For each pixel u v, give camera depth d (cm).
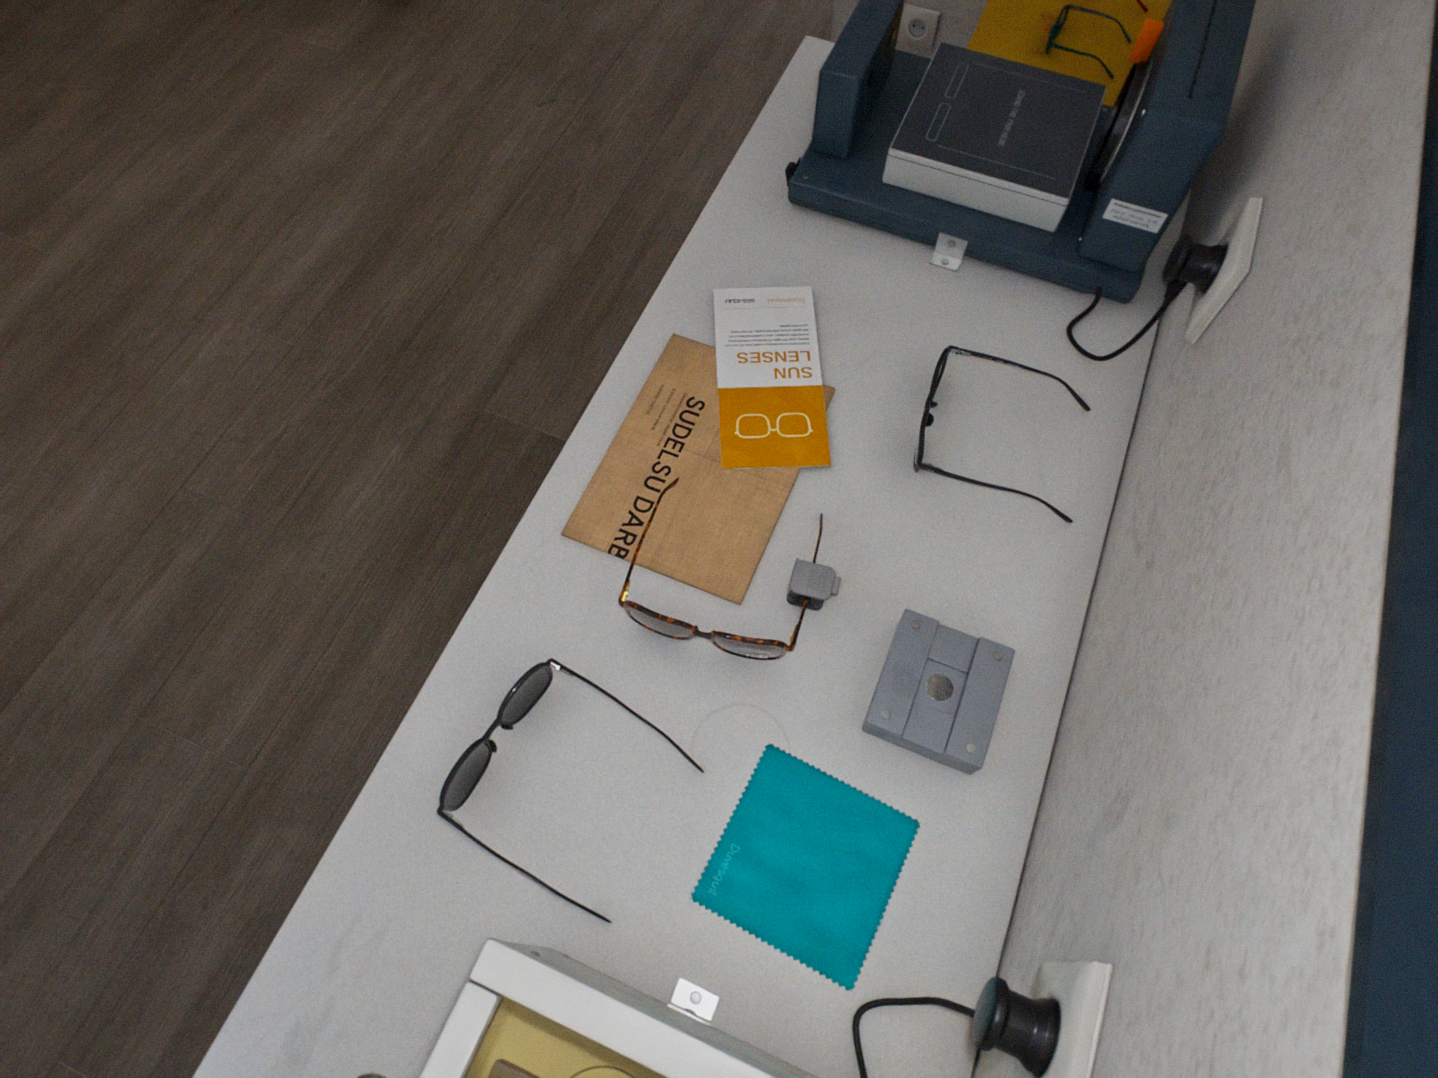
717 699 69.5
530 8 245.5
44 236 206.7
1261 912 33.4
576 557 75.0
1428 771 25.8
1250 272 64.4
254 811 148.5
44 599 165.6
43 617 164.0
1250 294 62.5
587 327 195.0
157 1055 132.5
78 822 147.6
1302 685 36.5
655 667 70.7
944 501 77.6
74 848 145.7
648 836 64.9
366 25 242.0
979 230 87.5
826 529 76.3
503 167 217.4
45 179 215.1
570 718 68.8
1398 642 29.4
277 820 147.8
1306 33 73.8
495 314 196.6
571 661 70.9
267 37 239.6
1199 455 60.4
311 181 215.1
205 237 206.7
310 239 206.5
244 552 170.1
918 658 67.9
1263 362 54.9
